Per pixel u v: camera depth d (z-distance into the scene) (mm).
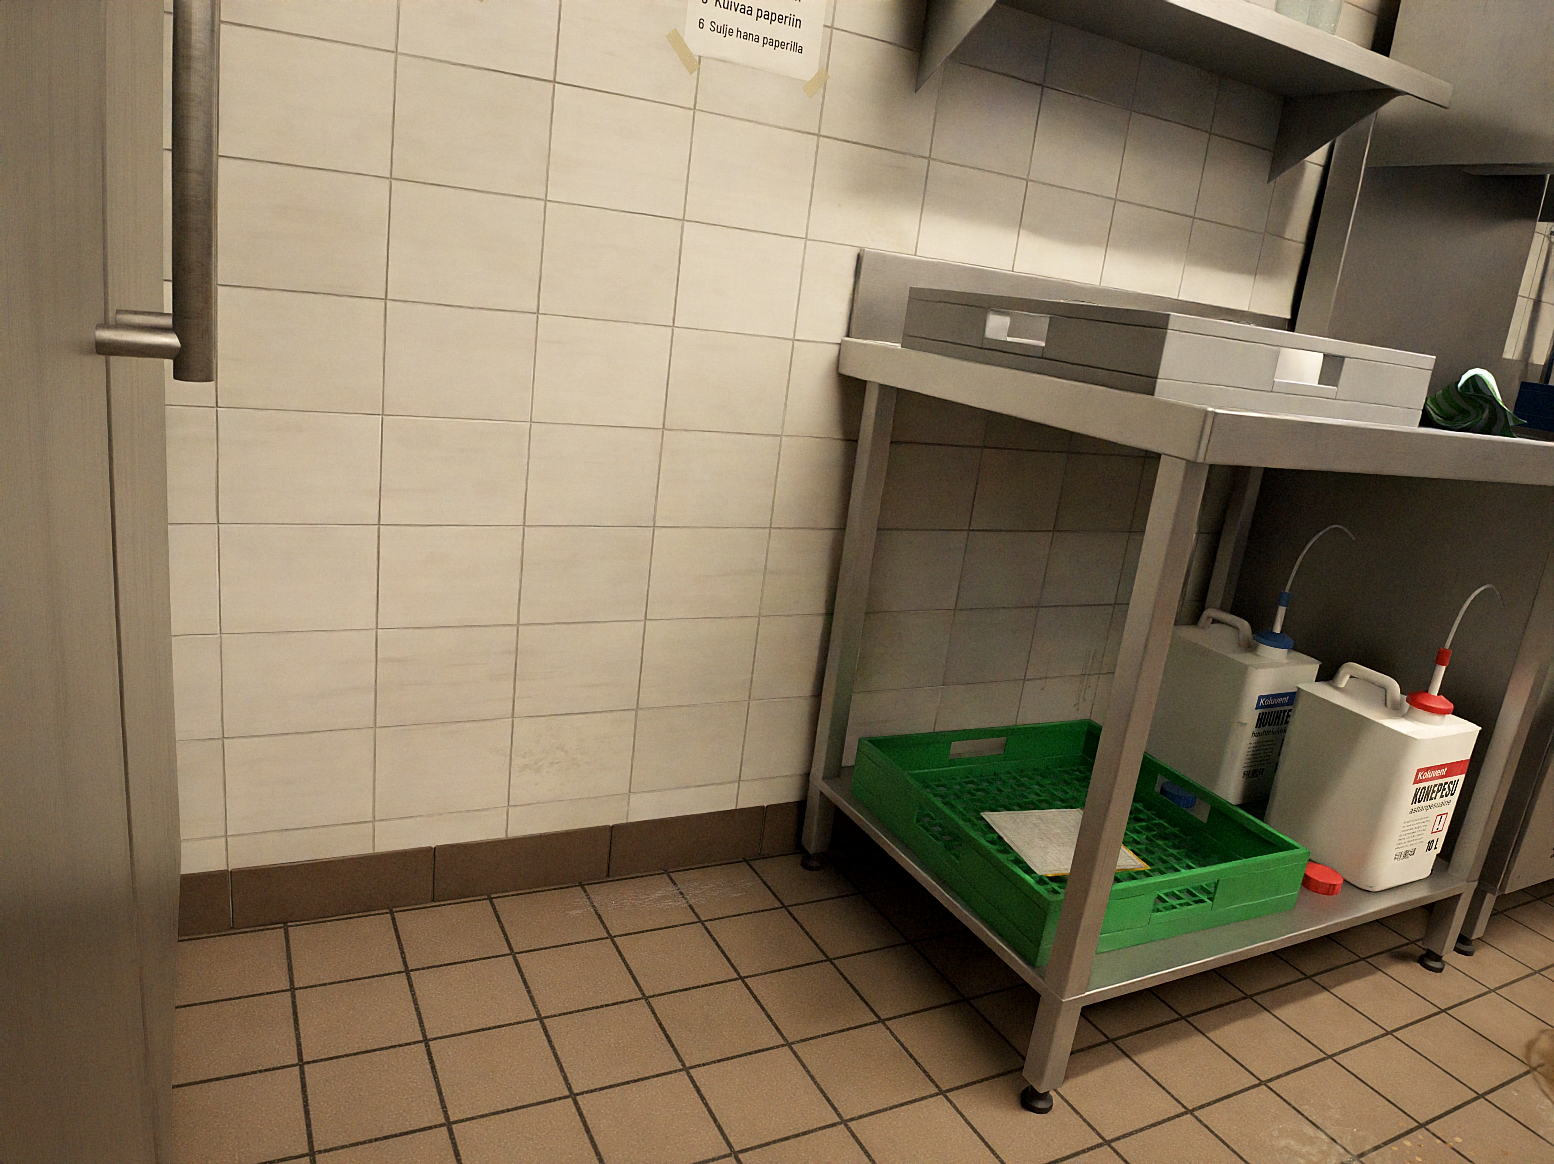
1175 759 1973
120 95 691
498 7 1309
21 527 362
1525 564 1706
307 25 1221
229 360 1290
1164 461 1138
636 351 1524
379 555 1443
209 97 564
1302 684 1753
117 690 668
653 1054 1366
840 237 1616
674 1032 1412
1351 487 1985
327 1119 1188
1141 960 1389
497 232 1390
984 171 1698
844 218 1610
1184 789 1892
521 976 1484
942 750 1827
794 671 1814
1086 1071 1430
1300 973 1717
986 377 1351
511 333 1437
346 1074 1259
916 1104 1334
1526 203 2207
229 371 1293
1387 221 2016
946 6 1522
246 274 1271
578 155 1407
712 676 1742
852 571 1711
